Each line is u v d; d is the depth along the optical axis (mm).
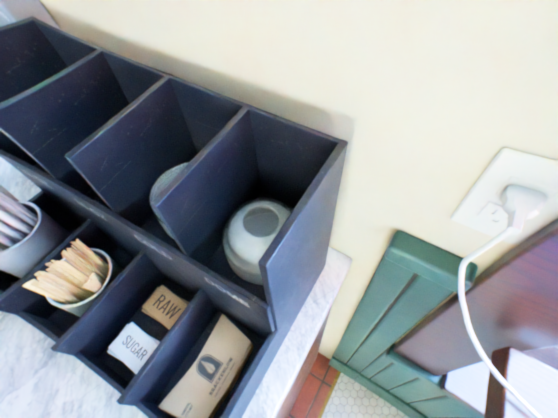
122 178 390
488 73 250
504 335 467
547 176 281
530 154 276
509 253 362
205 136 445
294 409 1228
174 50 420
